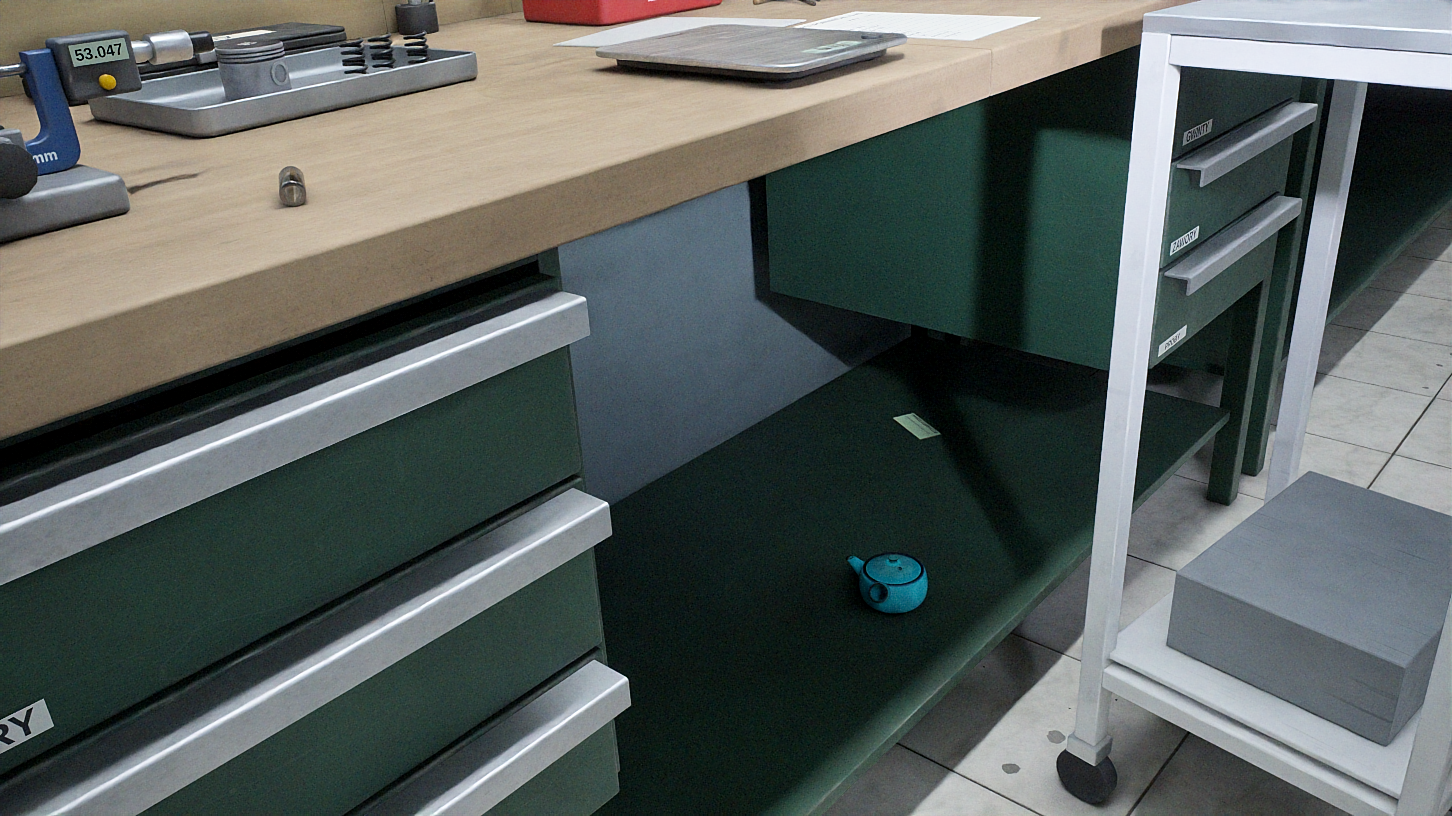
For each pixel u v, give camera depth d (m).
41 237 0.606
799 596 1.526
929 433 1.925
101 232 0.608
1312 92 1.810
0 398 0.470
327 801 0.671
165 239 0.589
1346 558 1.290
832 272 1.786
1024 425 1.935
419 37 0.957
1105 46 1.143
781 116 0.796
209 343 0.531
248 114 0.834
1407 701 1.166
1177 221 1.456
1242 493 2.048
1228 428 1.960
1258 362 2.018
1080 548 1.592
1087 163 1.450
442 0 1.352
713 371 1.954
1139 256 1.117
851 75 0.907
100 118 0.898
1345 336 2.644
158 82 0.943
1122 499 1.230
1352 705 1.175
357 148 0.763
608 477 1.823
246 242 0.576
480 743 0.746
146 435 0.538
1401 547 1.303
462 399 0.672
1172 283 1.497
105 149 0.805
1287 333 2.222
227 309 0.533
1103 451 1.223
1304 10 0.998
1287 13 0.988
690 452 1.961
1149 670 1.292
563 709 0.771
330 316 0.574
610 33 1.198
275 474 0.593
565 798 0.832
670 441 1.915
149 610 0.560
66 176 0.633
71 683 0.540
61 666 0.535
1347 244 2.668
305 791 0.657
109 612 0.545
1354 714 1.177
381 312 0.642
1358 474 2.085
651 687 1.375
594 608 0.805
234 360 0.584
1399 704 1.147
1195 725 1.249
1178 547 1.905
